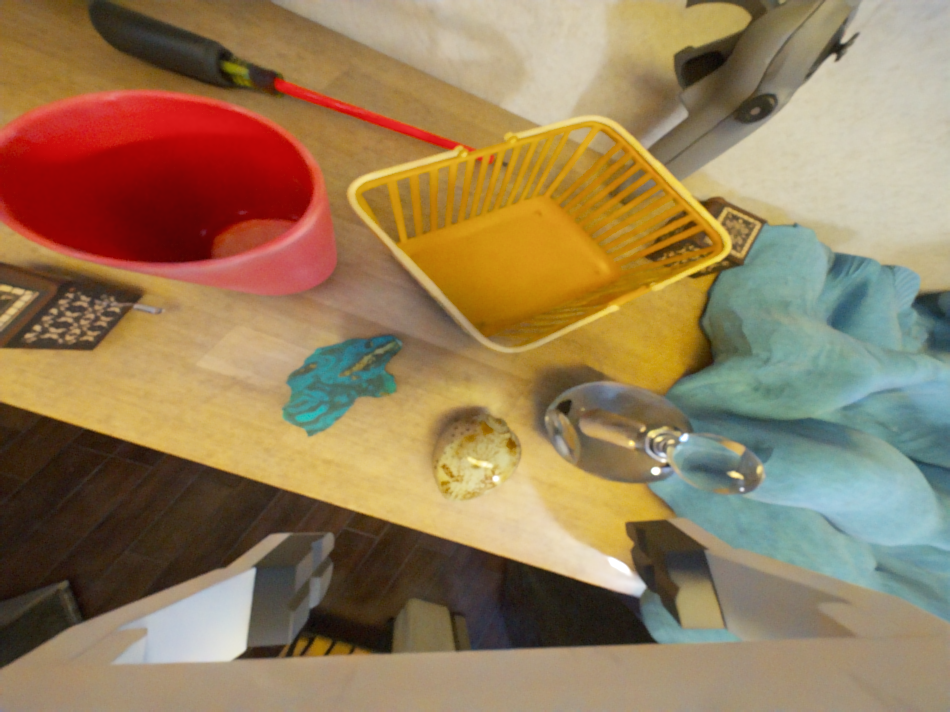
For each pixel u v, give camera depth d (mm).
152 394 178
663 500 220
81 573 851
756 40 136
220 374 187
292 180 155
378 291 214
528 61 225
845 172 222
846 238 274
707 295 263
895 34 153
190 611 53
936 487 189
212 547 914
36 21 210
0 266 146
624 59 203
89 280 184
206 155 147
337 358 194
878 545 228
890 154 202
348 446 191
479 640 986
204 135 136
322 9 241
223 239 196
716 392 226
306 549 69
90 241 122
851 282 251
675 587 61
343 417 194
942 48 152
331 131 232
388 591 969
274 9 245
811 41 128
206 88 222
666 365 242
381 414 198
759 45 136
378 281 215
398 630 899
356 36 252
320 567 73
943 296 281
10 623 707
